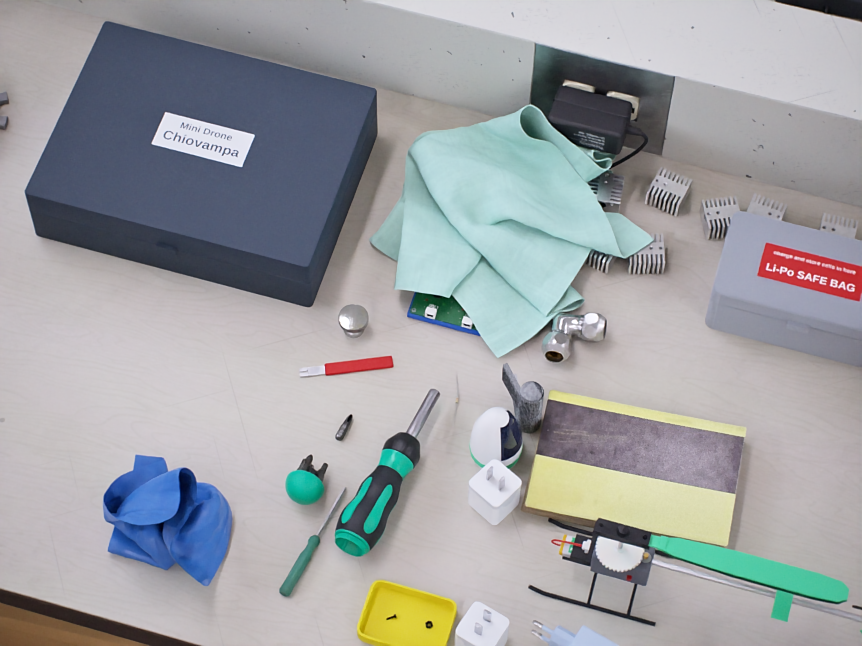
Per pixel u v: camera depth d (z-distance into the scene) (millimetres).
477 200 1881
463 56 1898
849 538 1755
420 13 1866
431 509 1764
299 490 1741
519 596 1727
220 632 1710
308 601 1723
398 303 1861
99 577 1732
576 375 1827
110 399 1812
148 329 1846
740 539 1753
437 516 1761
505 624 1675
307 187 1840
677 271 1879
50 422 1801
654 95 1866
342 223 1893
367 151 1920
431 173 1884
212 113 1877
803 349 1835
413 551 1745
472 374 1827
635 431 1782
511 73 1898
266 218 1824
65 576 1732
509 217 1864
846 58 1845
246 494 1769
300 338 1843
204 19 1965
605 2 1873
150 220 1822
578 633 1661
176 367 1828
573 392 1819
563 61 1863
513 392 1773
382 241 1878
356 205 1910
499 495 1730
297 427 1800
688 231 1900
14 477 1775
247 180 1843
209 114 1877
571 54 1852
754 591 1678
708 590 1731
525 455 1789
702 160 1924
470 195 1880
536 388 1757
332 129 1870
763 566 1651
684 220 1905
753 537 1754
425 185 1912
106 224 1838
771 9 1870
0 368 1826
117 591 1726
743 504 1769
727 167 1922
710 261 1884
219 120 1874
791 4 2019
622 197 1917
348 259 1882
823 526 1760
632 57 1844
